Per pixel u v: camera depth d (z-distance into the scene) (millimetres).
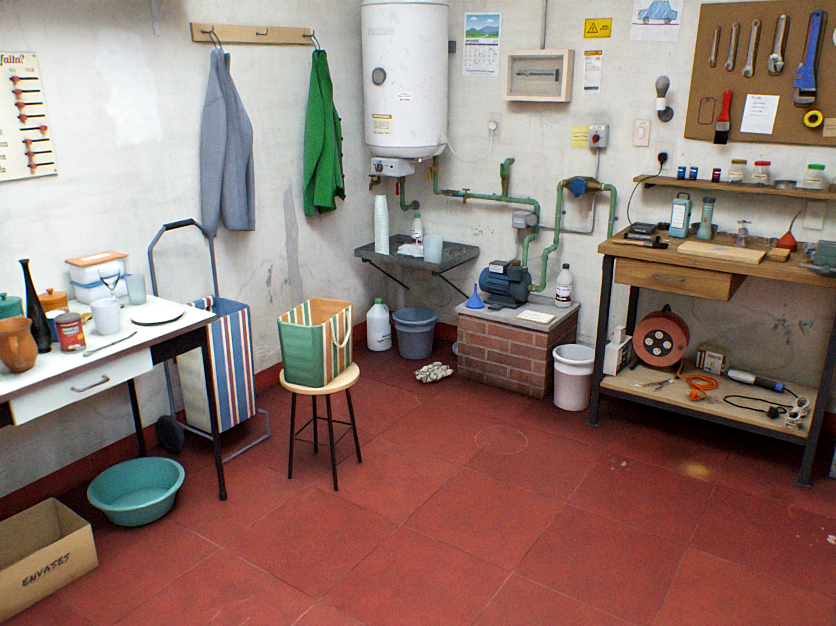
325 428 3136
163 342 2251
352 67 3595
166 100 2716
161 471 2689
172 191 2821
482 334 3465
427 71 3266
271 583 2206
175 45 2702
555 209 3469
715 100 2894
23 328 1891
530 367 3363
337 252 3786
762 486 2690
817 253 2375
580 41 3154
